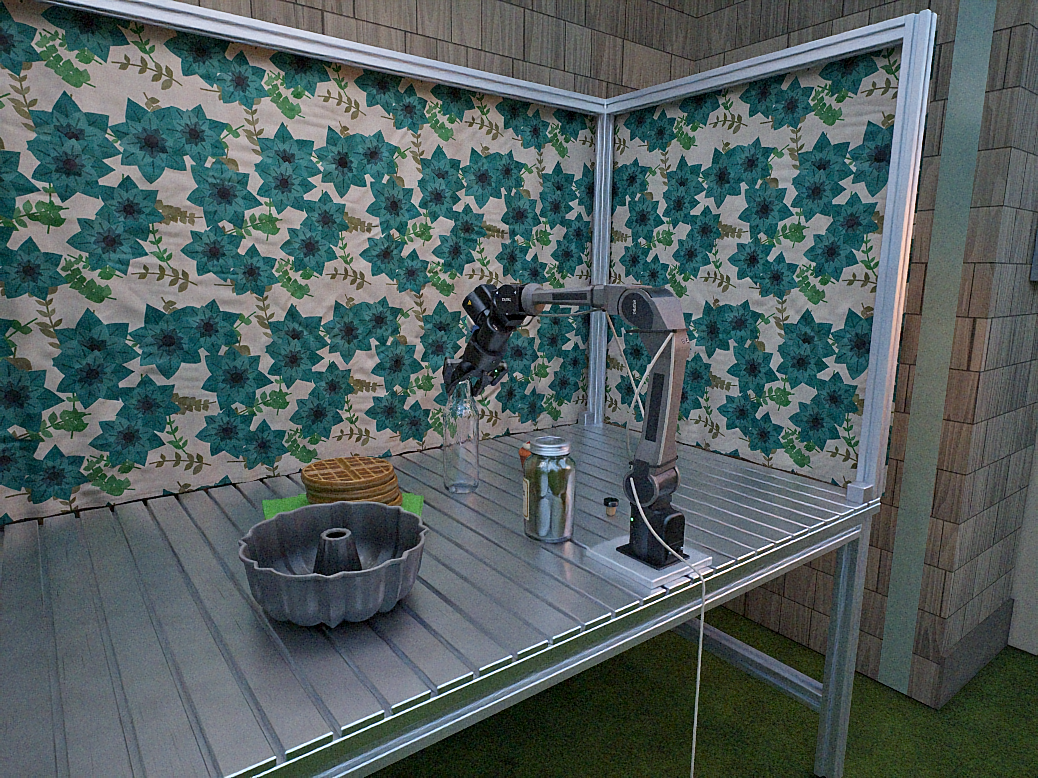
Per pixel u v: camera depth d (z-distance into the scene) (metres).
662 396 1.004
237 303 1.399
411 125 1.584
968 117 1.605
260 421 1.473
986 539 1.867
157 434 1.352
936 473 1.743
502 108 1.727
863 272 1.394
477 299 1.239
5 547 1.112
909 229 1.299
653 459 1.016
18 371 1.196
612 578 1.024
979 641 1.932
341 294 1.538
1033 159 1.642
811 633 2.080
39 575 1.013
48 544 1.126
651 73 2.102
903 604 1.844
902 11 1.698
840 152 1.411
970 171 1.613
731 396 1.696
